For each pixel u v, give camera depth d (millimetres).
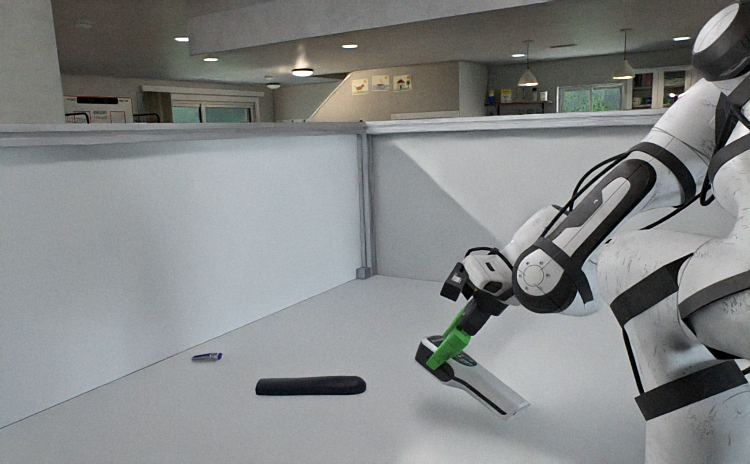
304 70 8110
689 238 580
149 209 1291
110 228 1212
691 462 564
